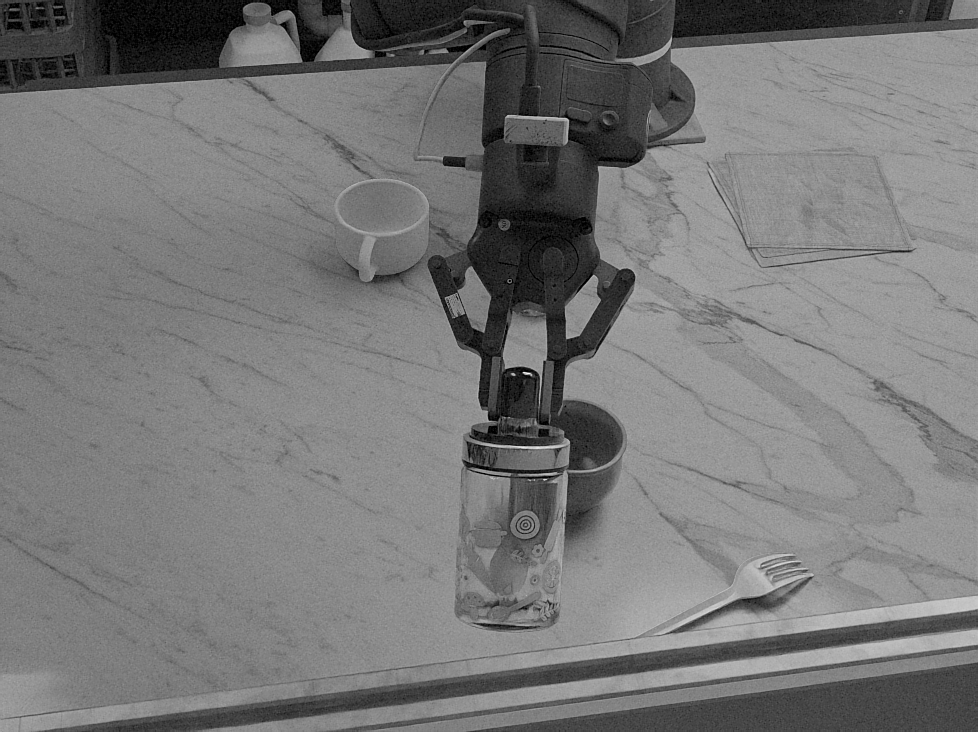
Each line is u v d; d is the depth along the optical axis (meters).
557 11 0.911
